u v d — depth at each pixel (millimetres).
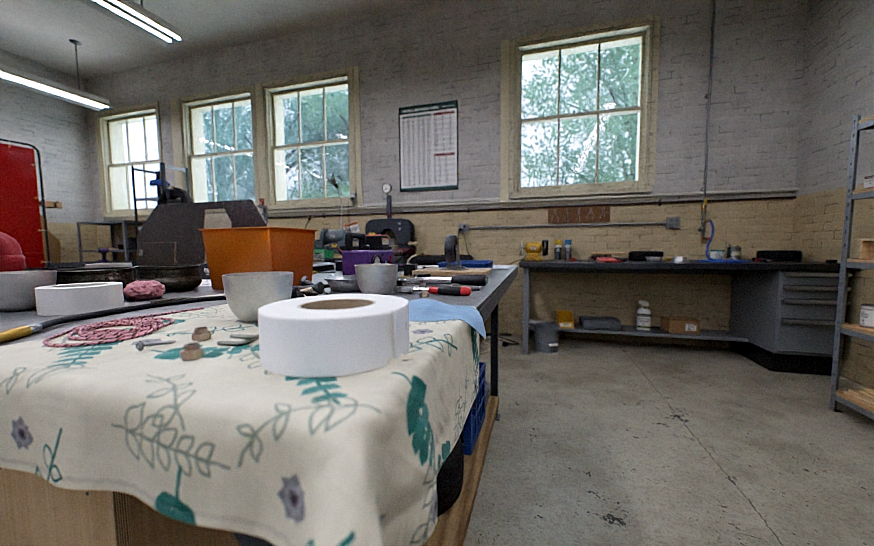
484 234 3880
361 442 219
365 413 238
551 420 1958
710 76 3129
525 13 3585
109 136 5590
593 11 3407
